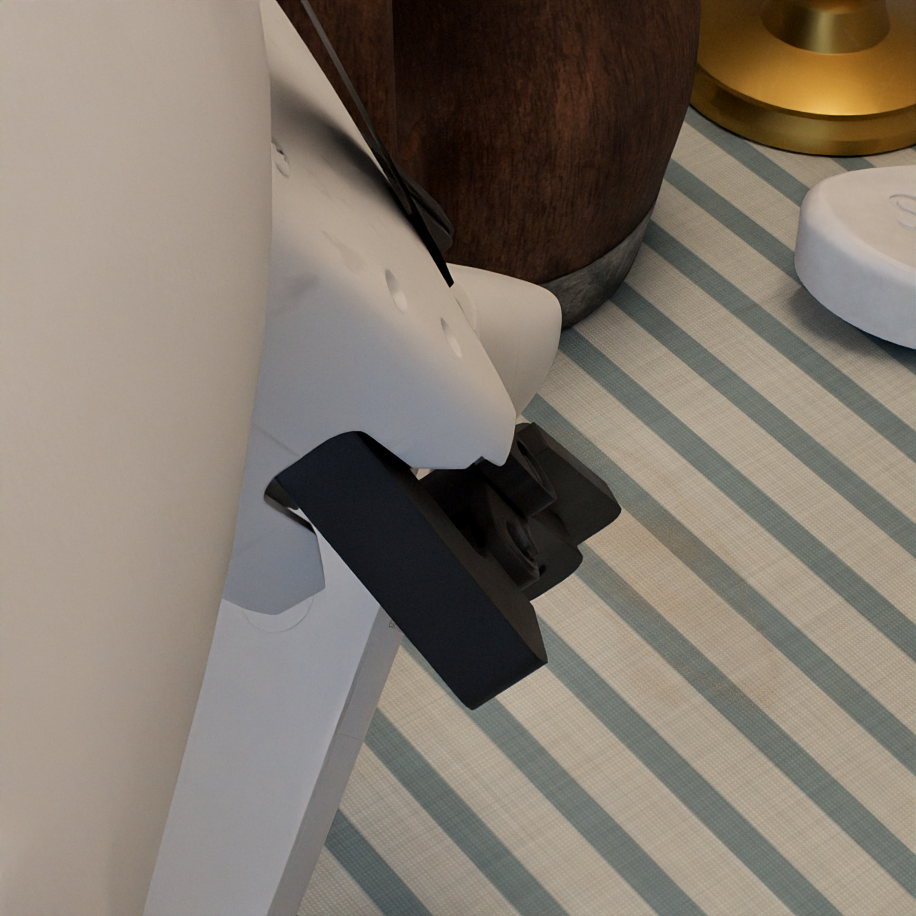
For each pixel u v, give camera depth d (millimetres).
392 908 469
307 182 270
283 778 376
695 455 564
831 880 473
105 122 105
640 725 504
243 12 126
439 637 310
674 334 596
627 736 501
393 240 297
